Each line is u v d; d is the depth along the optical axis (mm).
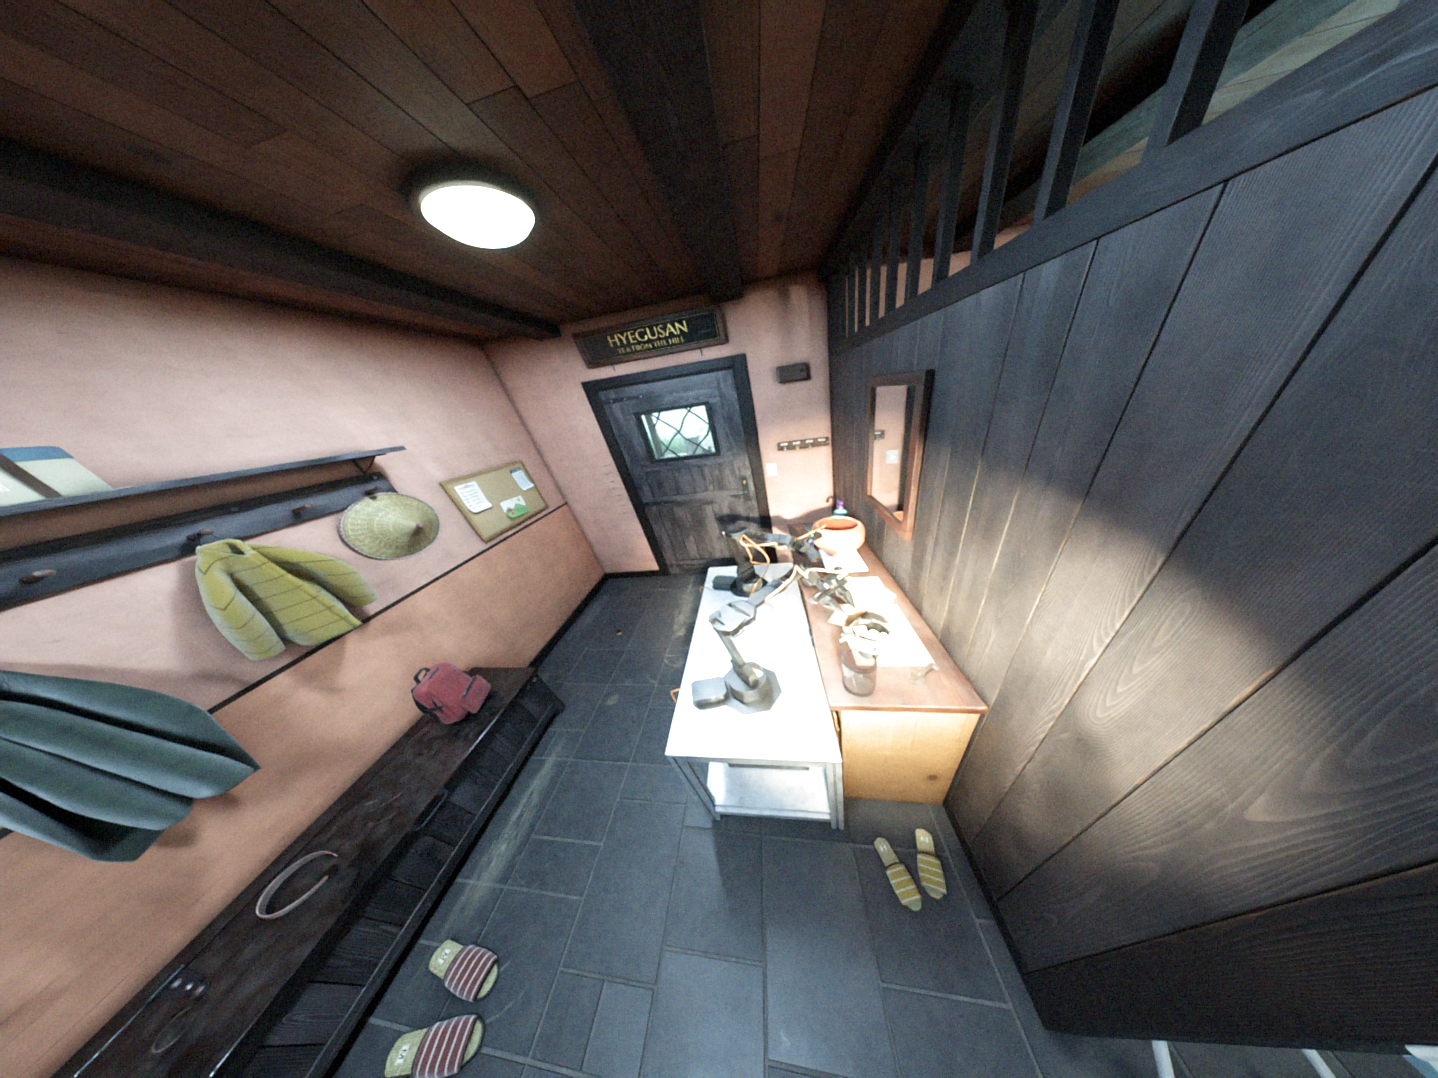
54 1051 702
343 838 1037
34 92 470
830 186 993
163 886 843
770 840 1159
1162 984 465
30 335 783
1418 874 251
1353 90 231
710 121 622
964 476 758
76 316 840
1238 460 315
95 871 767
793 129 751
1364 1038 290
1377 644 255
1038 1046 748
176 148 580
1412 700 244
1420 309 220
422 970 991
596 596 2907
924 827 1132
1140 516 406
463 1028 865
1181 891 423
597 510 2741
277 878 944
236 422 1071
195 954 834
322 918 864
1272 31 614
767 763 899
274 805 1034
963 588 834
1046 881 683
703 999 871
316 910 881
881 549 1456
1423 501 228
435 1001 932
